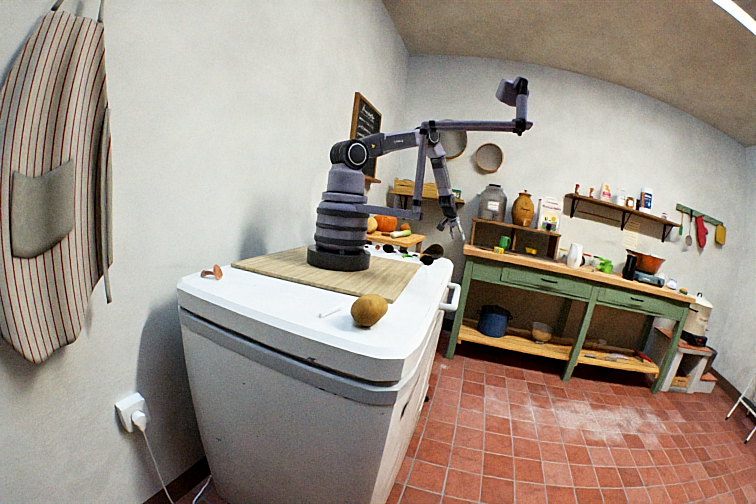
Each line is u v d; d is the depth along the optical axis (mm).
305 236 1354
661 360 1583
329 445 507
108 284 470
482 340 2071
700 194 1418
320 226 858
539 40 1556
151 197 607
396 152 2471
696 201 1457
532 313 2340
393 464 640
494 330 2114
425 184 2248
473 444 1250
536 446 1190
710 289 1464
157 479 659
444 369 1986
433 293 768
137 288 610
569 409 1470
